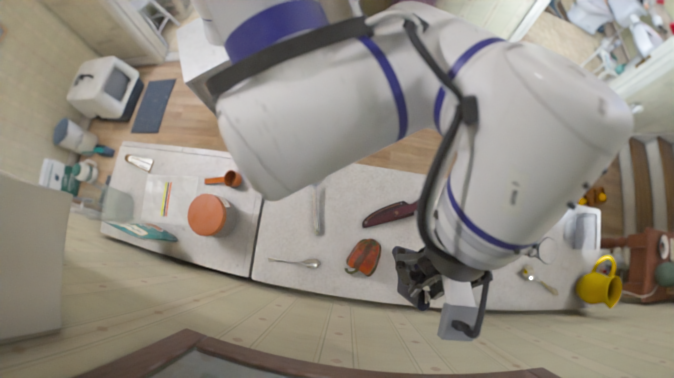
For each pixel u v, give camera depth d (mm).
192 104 1612
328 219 681
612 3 1468
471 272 238
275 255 662
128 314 251
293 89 164
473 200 177
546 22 1856
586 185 120
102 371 107
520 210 150
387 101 176
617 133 92
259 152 164
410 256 304
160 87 1632
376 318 534
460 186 189
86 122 1537
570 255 667
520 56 115
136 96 1583
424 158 1555
